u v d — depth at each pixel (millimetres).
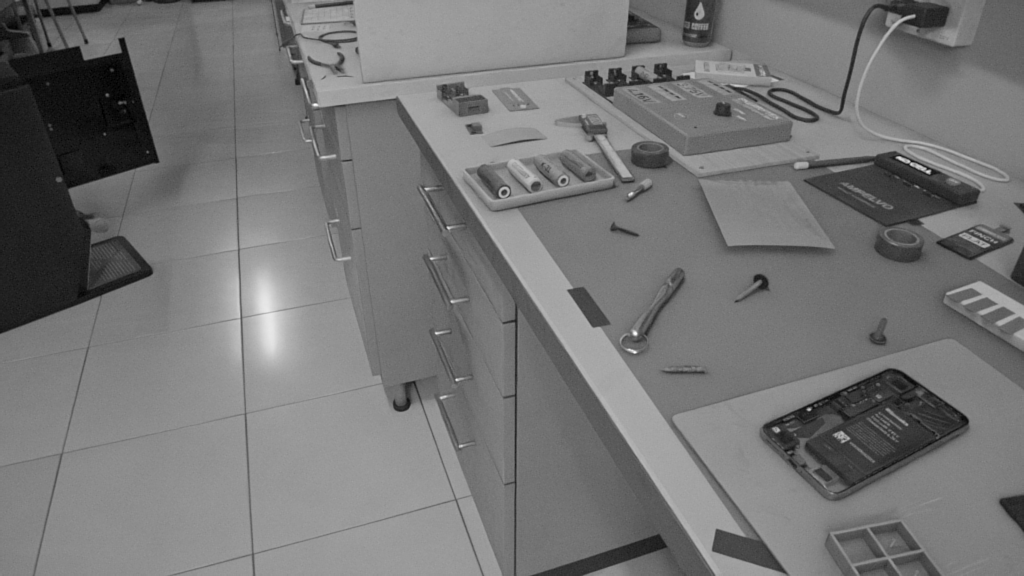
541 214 769
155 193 2593
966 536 409
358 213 1294
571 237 726
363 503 1391
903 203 789
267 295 2016
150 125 3211
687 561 422
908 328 592
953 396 515
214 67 4012
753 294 637
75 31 4869
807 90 1148
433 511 1374
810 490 441
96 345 1818
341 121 1192
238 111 3358
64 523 1337
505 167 862
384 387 1683
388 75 1177
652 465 465
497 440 1010
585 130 978
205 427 1566
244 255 2206
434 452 1507
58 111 2020
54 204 1821
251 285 2060
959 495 436
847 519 422
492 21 1188
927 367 544
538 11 1205
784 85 1169
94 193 2598
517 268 675
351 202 1278
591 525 1157
